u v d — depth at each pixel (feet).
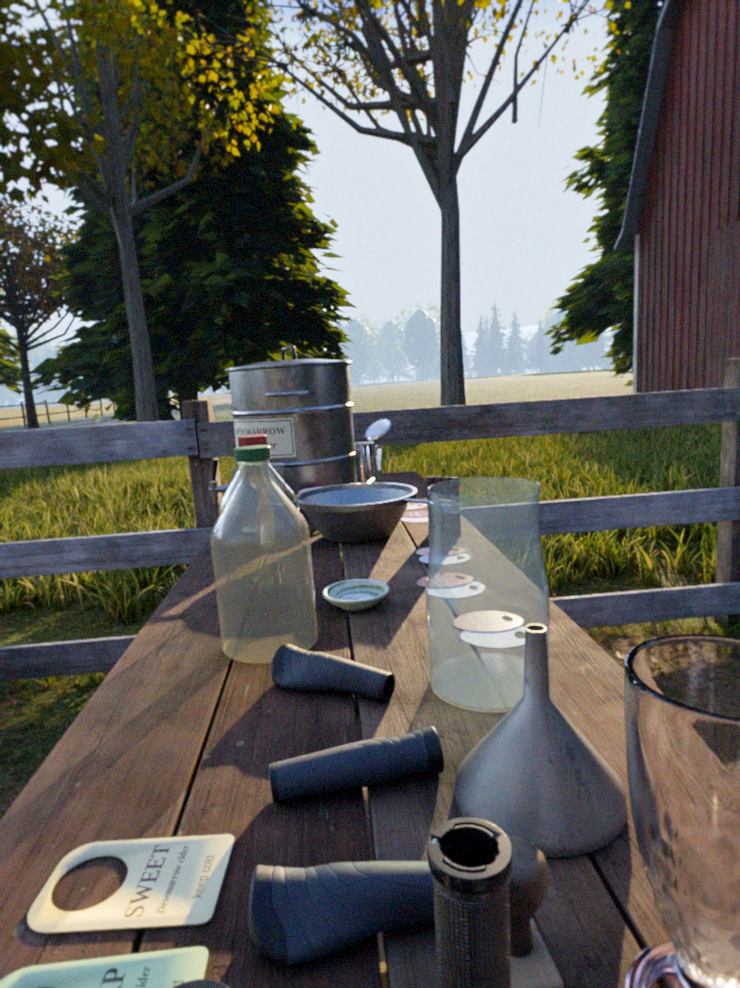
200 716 2.032
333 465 5.348
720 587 8.797
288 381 5.084
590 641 2.400
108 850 1.449
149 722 2.015
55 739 7.155
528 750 1.430
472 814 1.445
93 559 8.061
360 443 6.507
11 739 7.142
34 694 8.019
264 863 1.389
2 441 7.712
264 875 1.197
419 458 25.793
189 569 3.724
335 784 1.567
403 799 1.566
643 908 1.210
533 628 1.486
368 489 4.624
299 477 5.234
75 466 30.786
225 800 1.611
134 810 1.592
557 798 1.377
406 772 1.611
